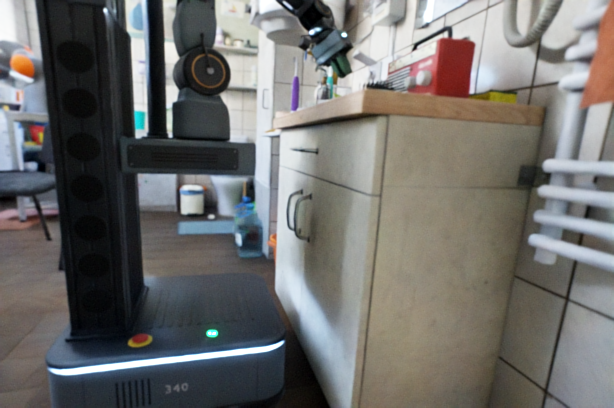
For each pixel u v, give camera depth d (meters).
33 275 1.679
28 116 2.549
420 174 0.614
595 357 0.581
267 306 0.956
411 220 0.630
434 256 0.661
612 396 0.559
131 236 0.852
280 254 1.347
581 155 0.599
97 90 0.670
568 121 0.542
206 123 0.793
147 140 0.732
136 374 0.712
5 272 1.700
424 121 0.594
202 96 0.794
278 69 1.862
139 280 0.949
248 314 0.905
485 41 0.803
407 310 0.672
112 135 0.694
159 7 0.899
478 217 0.669
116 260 0.747
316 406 0.916
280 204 1.338
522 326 0.714
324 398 0.947
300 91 1.918
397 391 0.712
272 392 0.820
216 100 0.810
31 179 1.807
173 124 0.812
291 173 1.160
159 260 1.976
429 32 1.005
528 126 0.654
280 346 0.812
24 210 2.638
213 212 3.393
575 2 0.610
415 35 1.073
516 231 0.702
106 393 0.704
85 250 0.726
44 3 0.622
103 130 0.692
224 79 0.806
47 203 2.735
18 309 1.349
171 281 1.092
